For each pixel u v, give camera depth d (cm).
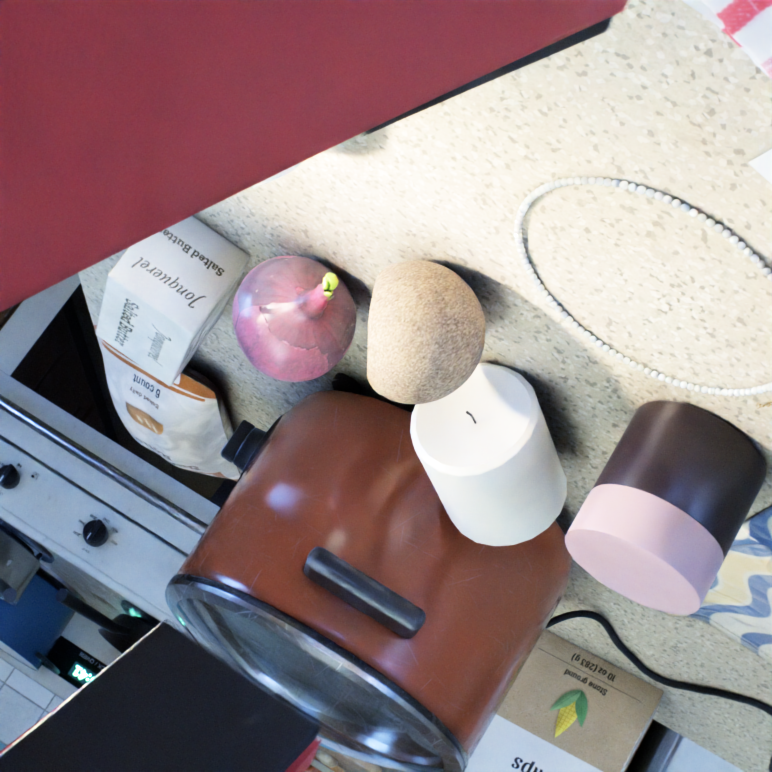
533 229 67.0
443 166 66.7
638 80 53.5
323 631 84.7
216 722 12.1
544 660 118.1
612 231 63.4
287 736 12.3
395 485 88.4
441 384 72.6
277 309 79.2
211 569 89.4
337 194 74.8
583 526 71.3
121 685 12.1
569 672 117.4
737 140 53.2
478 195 67.1
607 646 114.4
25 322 253.4
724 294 62.6
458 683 87.6
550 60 55.5
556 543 93.1
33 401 247.7
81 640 290.7
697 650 103.5
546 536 91.9
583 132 58.3
